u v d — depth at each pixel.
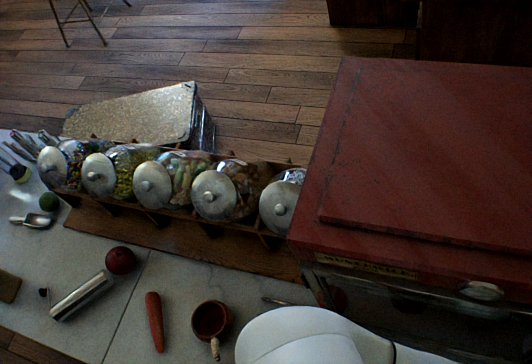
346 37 2.720
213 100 2.721
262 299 1.037
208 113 2.511
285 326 0.301
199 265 1.132
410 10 2.527
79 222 1.291
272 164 1.111
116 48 3.284
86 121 2.389
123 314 1.116
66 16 3.751
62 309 1.112
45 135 1.341
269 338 0.298
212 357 1.000
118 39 3.341
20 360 2.122
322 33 2.793
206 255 1.128
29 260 1.281
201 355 1.008
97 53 3.317
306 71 2.651
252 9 3.105
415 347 0.904
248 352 0.303
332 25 2.809
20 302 1.211
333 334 0.303
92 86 3.115
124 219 1.254
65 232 1.301
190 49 3.043
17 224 1.370
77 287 1.189
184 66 2.963
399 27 2.654
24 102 3.242
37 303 1.195
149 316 1.053
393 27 2.666
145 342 1.058
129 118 2.309
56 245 1.284
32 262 1.274
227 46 2.958
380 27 2.693
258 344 0.300
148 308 1.061
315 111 2.472
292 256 1.068
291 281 1.038
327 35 2.771
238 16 3.103
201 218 1.047
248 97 2.659
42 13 3.907
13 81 3.438
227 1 3.234
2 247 1.336
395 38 2.614
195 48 3.035
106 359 1.059
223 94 2.726
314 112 2.471
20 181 1.453
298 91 2.583
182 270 1.136
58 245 1.282
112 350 1.068
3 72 3.554
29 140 1.571
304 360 0.281
